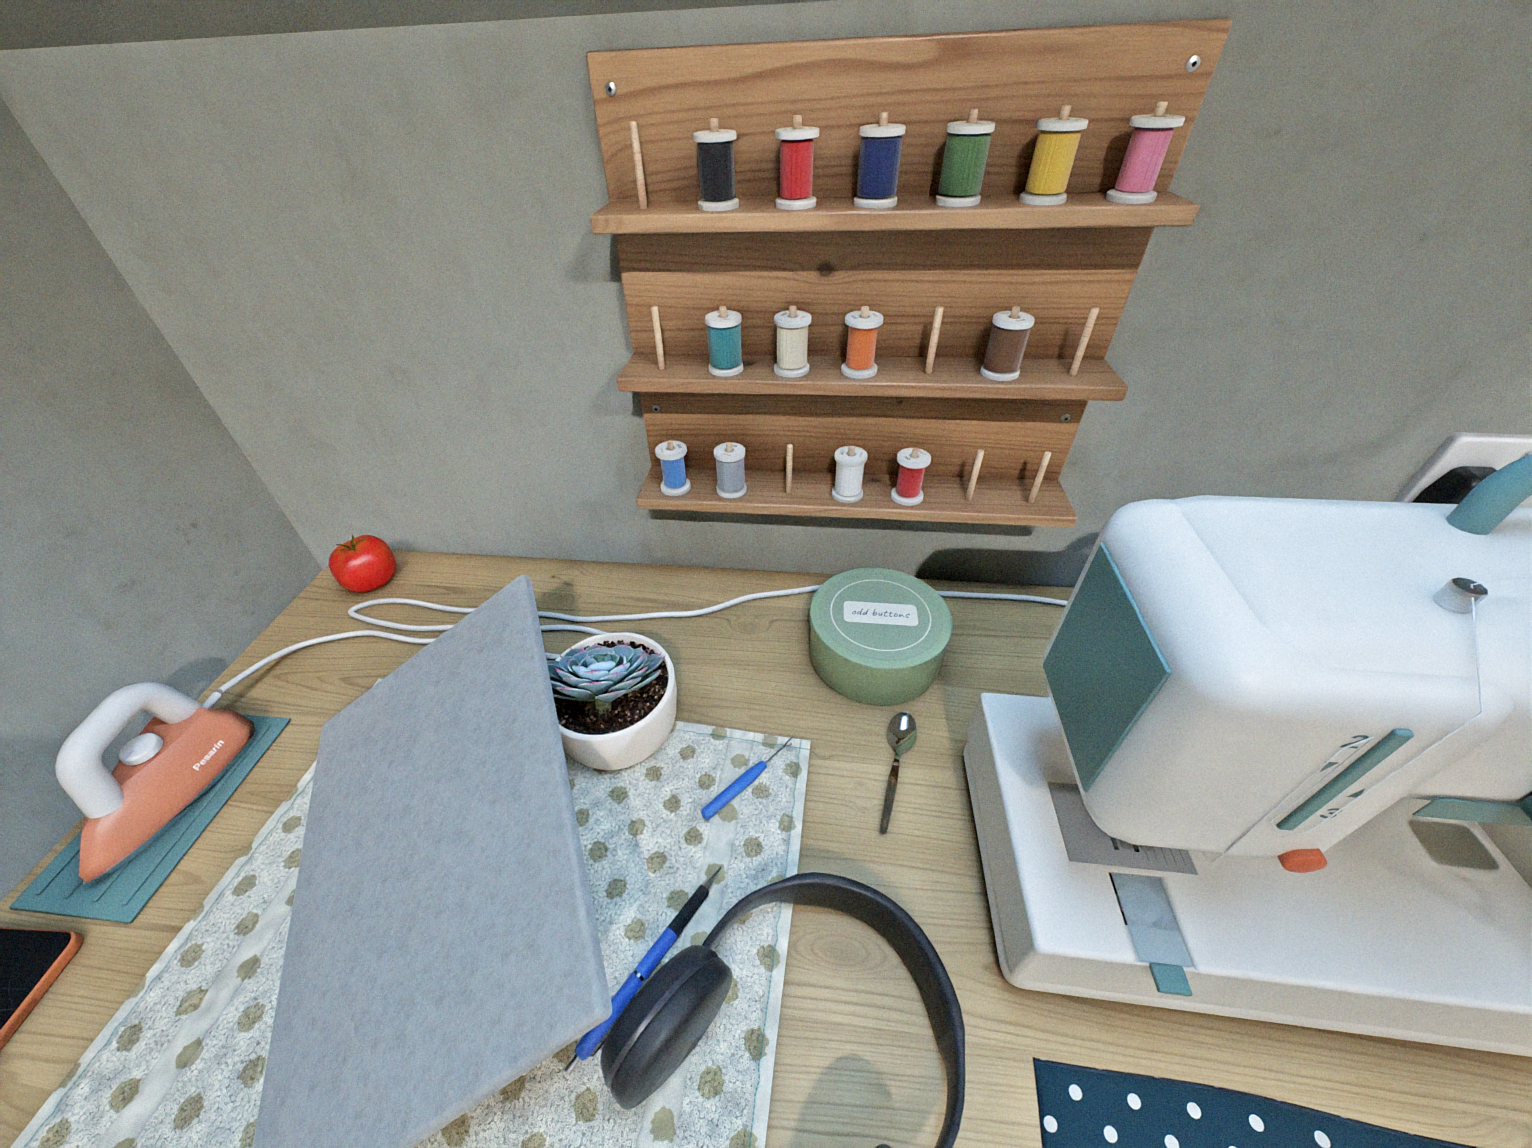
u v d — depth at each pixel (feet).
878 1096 1.094
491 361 1.856
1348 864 1.109
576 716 1.531
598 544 2.318
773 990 1.211
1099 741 0.905
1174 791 0.805
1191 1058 1.117
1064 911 1.069
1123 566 0.877
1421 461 1.698
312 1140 0.987
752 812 1.492
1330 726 0.674
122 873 1.444
